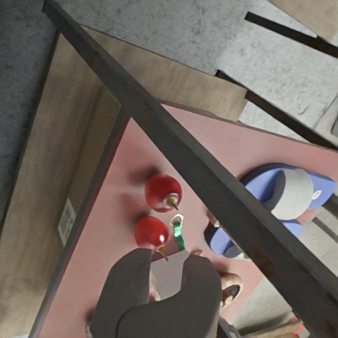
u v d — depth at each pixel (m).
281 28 0.909
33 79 0.840
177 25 0.933
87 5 0.798
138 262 0.243
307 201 0.624
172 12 0.905
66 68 0.701
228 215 0.269
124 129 0.418
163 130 0.350
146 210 0.524
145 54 0.765
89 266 0.539
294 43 1.174
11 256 0.931
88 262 0.532
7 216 0.848
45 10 0.742
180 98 0.883
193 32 0.969
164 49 0.958
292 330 2.937
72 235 0.516
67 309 0.579
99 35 0.693
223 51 1.056
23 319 1.115
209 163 0.303
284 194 0.596
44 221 0.913
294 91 1.322
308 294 0.211
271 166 0.595
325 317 0.201
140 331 0.177
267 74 1.201
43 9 0.754
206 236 0.642
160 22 0.906
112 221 0.502
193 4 0.919
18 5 0.735
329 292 0.202
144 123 0.380
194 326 0.183
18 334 1.149
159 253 0.609
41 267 1.011
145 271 0.247
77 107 0.763
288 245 0.232
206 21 0.967
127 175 0.463
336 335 0.195
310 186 0.622
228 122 0.495
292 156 0.625
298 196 0.611
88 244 0.508
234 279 0.727
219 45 1.036
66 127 0.780
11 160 0.940
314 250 2.444
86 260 0.527
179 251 0.636
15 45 0.777
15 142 0.914
